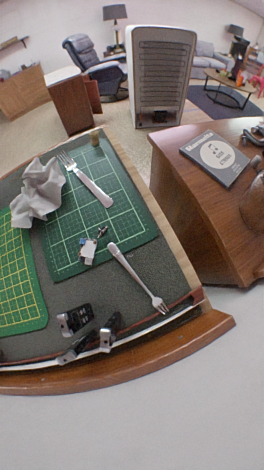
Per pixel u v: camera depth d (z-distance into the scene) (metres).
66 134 1.600
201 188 0.303
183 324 0.233
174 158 0.330
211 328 0.172
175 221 0.497
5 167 1.500
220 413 0.054
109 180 0.316
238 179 0.312
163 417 0.072
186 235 0.457
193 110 1.725
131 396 0.115
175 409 0.078
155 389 0.117
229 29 1.297
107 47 1.616
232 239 0.268
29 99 1.744
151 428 0.062
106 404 0.108
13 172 0.346
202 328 0.186
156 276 0.257
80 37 0.924
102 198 0.298
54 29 0.971
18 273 0.256
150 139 0.360
